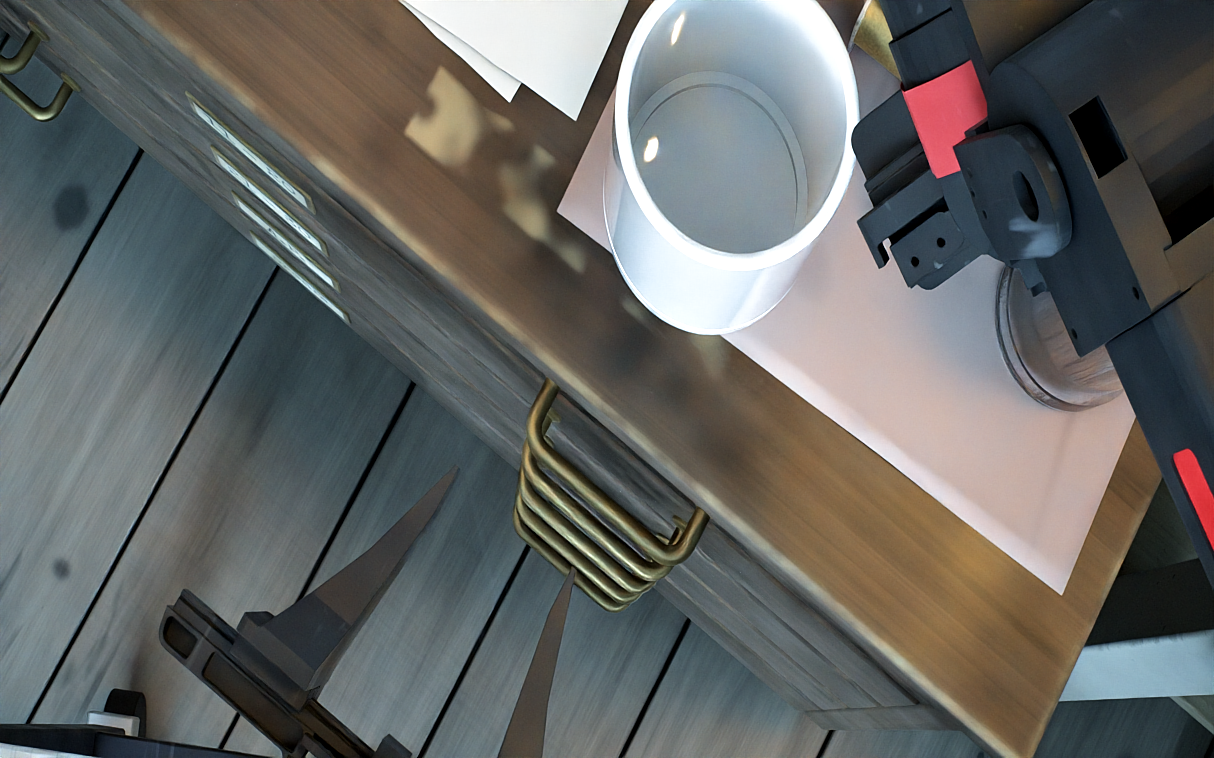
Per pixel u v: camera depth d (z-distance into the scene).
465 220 0.907
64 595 1.480
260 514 1.498
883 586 0.899
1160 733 1.526
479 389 1.221
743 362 0.908
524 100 0.917
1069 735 1.521
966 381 0.912
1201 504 0.512
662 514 1.111
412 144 0.910
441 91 0.914
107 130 1.528
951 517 0.906
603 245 0.910
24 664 1.471
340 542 1.500
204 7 0.912
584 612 1.506
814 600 0.910
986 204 0.546
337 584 0.603
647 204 0.782
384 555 0.607
